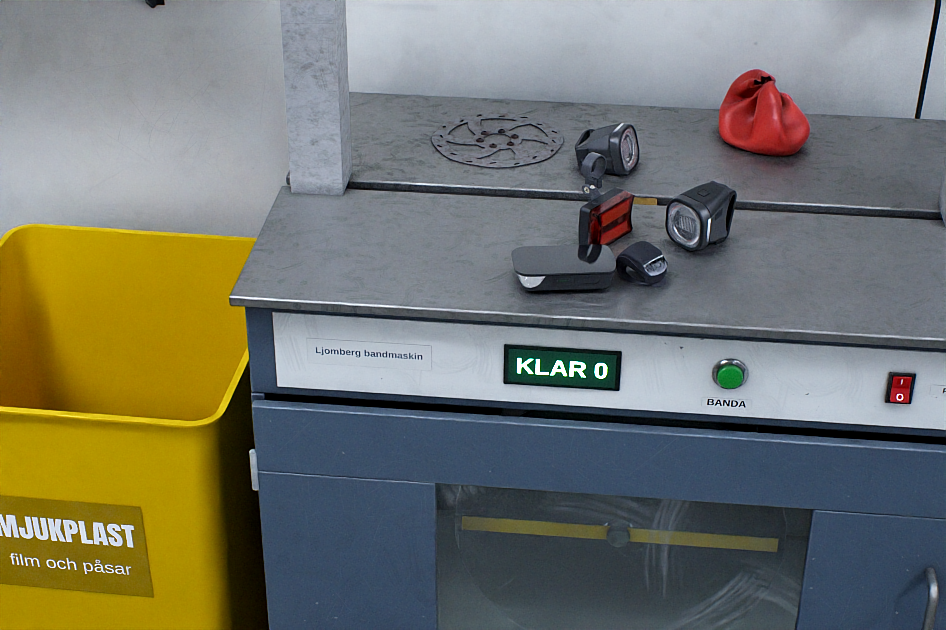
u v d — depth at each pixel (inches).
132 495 74.67
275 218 70.04
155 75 84.75
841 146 76.65
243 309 88.81
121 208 89.10
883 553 67.24
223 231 89.12
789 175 73.91
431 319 64.62
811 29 79.51
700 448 65.58
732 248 67.82
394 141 76.97
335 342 65.58
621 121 79.08
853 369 63.52
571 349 64.42
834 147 76.55
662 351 64.08
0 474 75.02
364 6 81.50
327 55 68.65
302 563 71.05
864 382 63.77
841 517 66.55
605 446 66.05
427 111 80.05
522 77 82.50
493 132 77.72
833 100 81.26
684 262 66.75
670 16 79.98
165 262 88.03
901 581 67.88
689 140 77.19
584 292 64.58
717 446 65.44
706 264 66.61
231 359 90.47
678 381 64.71
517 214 70.45
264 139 85.95
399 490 68.39
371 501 68.86
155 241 87.48
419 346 65.22
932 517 66.06
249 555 82.23
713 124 78.81
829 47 79.88
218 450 73.53
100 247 88.10
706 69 81.18
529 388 65.68
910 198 71.92
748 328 62.32
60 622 79.84
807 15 79.17
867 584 68.16
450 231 69.05
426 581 70.78
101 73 85.04
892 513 66.16
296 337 65.68
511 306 63.60
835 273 65.99
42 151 87.82
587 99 82.72
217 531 75.79
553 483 67.30
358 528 69.69
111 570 77.41
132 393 92.44
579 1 80.11
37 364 91.43
